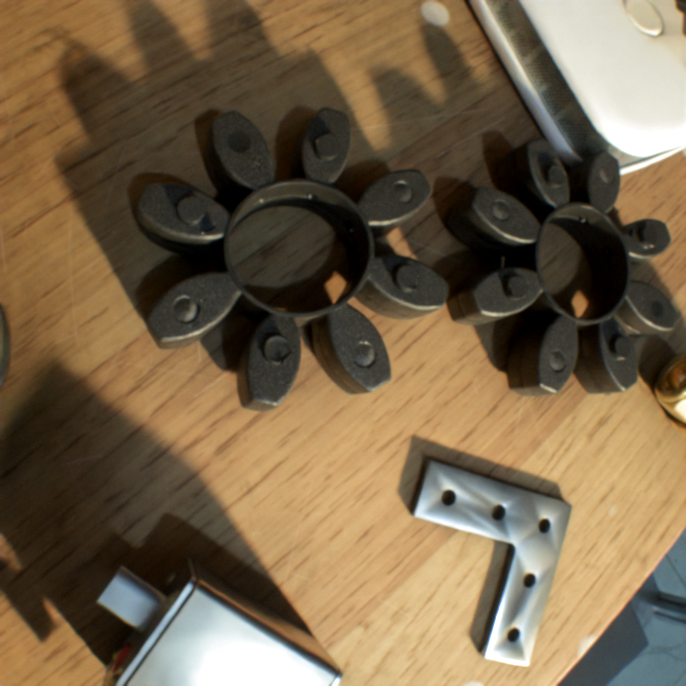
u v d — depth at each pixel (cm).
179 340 16.3
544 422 21.7
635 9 21.8
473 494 20.0
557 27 20.5
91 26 18.9
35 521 16.5
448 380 20.8
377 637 18.9
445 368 20.8
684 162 25.8
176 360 18.3
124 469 17.5
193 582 14.9
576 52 20.5
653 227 21.5
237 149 17.4
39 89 18.1
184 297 16.4
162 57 19.5
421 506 19.5
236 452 18.5
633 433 22.8
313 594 18.5
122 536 17.2
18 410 16.8
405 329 20.6
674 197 25.3
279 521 18.5
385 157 21.3
